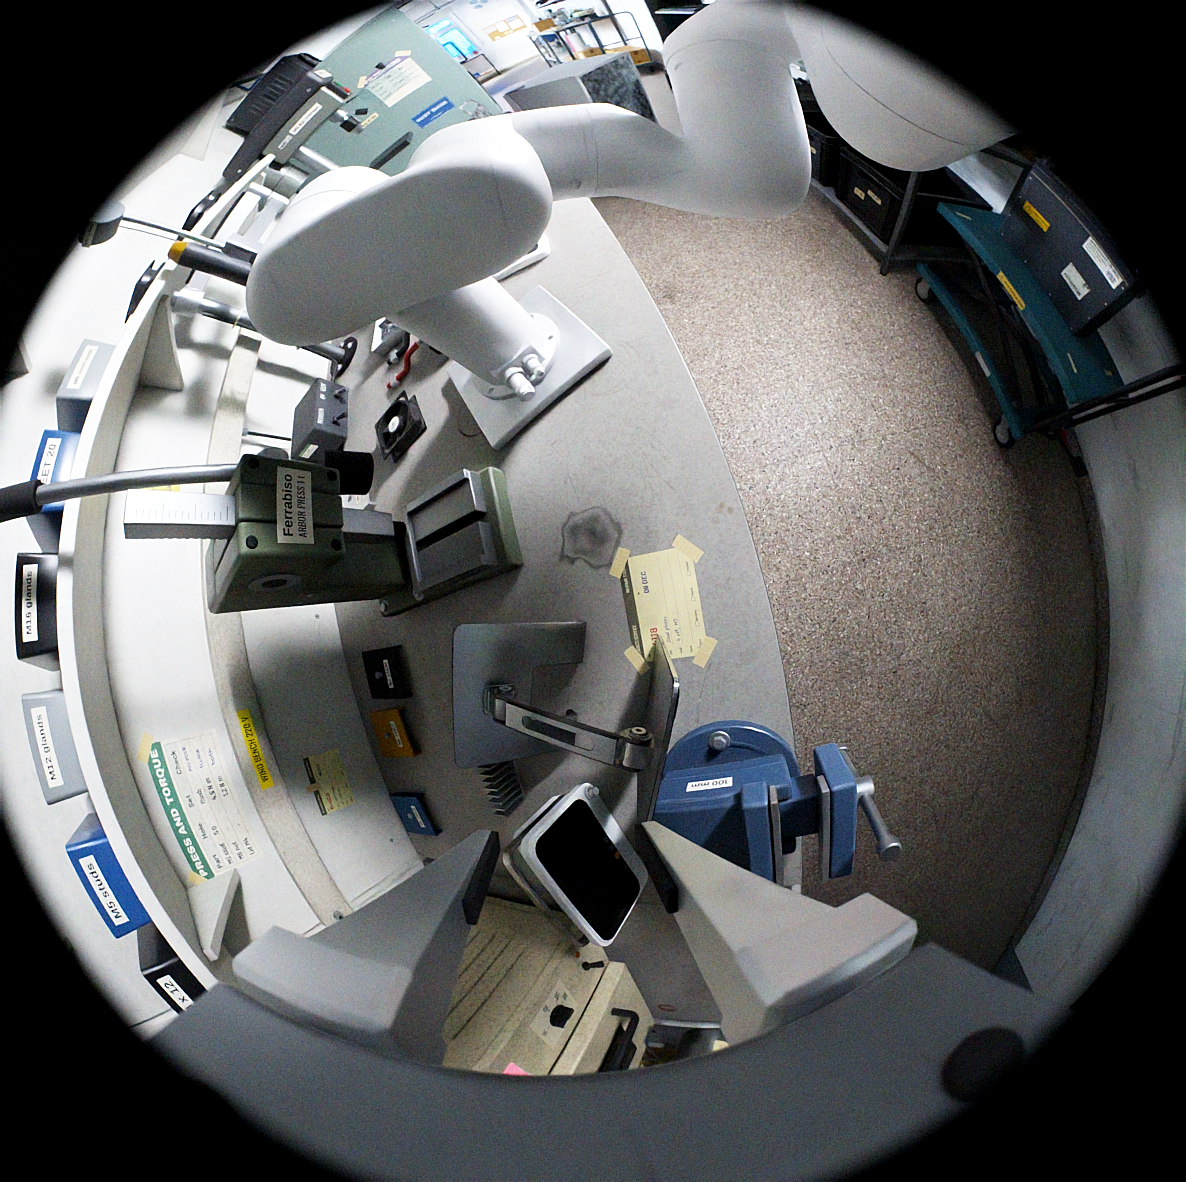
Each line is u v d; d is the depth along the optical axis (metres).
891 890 0.898
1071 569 0.548
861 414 0.917
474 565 0.344
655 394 0.322
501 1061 0.143
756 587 0.304
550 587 0.380
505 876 0.453
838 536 1.000
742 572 0.308
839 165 0.435
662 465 0.327
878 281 0.764
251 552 0.154
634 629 0.348
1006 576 0.728
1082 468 0.343
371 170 0.085
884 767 0.957
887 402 0.868
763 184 0.095
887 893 0.904
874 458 0.921
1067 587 0.566
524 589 0.392
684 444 0.317
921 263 0.540
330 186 0.070
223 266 0.131
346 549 0.333
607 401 0.341
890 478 0.905
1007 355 0.436
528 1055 0.170
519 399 0.363
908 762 0.917
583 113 0.073
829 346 0.919
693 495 0.319
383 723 0.491
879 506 0.933
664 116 0.859
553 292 0.353
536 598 0.387
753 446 1.079
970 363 0.668
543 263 0.354
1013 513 0.689
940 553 0.852
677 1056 0.289
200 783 0.237
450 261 0.125
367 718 0.539
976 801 0.762
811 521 1.032
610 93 0.417
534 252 0.343
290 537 0.182
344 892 0.368
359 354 0.513
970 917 0.648
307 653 0.481
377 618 0.498
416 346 0.398
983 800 0.745
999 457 0.688
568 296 0.346
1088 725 0.456
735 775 0.270
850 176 0.452
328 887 0.326
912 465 0.864
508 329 0.280
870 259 0.747
